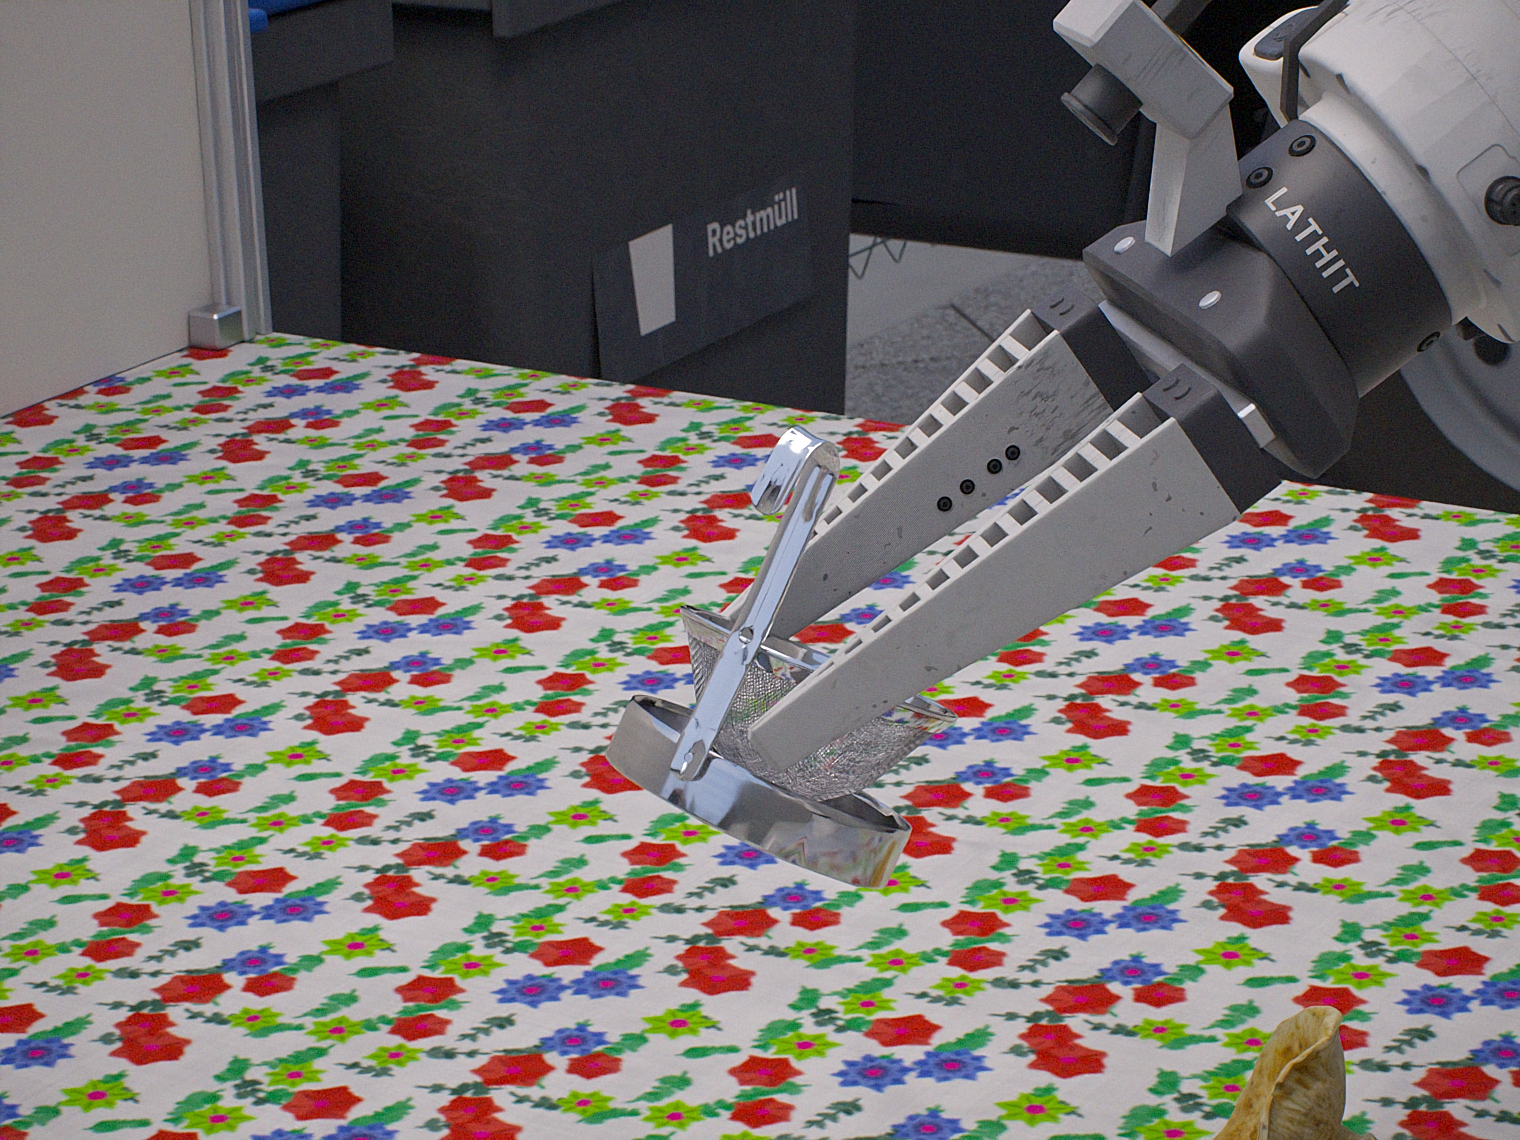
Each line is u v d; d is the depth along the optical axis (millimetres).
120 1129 1210
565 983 1296
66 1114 1220
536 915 1347
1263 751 1460
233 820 1433
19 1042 1269
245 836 1419
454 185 2501
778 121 2746
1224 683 1526
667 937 1326
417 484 1790
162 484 1803
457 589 1657
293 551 1709
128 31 1943
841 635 1590
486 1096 1222
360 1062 1247
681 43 2624
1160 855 1375
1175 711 1500
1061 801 1423
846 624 1601
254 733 1512
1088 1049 1238
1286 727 1482
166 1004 1291
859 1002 1275
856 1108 1206
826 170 2813
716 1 2652
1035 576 975
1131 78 990
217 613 1639
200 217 2005
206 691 1556
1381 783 1428
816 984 1288
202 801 1451
